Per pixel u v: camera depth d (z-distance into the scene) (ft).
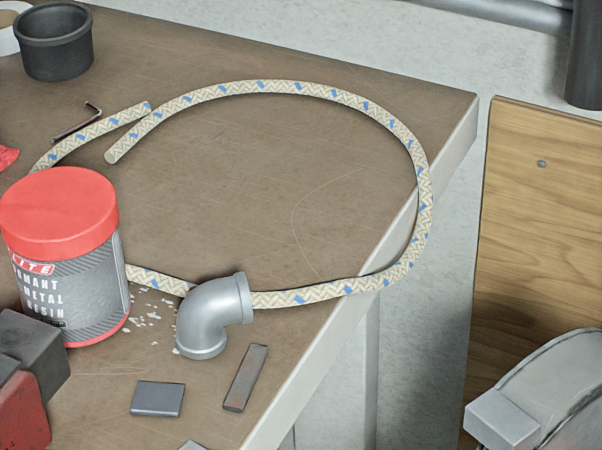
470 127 3.184
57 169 2.445
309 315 2.536
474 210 3.462
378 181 2.895
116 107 3.192
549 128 3.109
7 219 2.320
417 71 3.253
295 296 2.530
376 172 2.924
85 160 3.005
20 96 3.257
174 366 2.430
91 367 2.433
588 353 1.949
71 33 3.215
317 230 2.757
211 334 2.407
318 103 3.172
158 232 2.770
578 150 3.107
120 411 2.336
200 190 2.890
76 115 3.169
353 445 4.230
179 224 2.791
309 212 2.810
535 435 1.813
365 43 3.278
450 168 3.104
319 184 2.894
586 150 3.094
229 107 3.171
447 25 3.114
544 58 3.032
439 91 3.201
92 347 2.479
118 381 2.401
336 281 2.563
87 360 2.450
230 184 2.905
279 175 2.927
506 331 3.641
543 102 3.117
